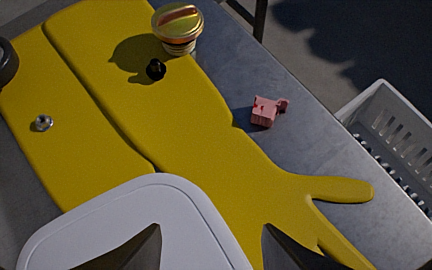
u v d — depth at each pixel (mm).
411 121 914
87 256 226
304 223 310
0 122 354
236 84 375
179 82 373
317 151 343
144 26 407
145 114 355
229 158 336
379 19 1624
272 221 311
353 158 340
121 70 377
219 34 405
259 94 370
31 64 384
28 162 334
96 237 232
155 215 239
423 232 308
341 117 893
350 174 333
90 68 377
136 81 372
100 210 241
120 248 103
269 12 1622
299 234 306
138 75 376
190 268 224
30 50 393
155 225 137
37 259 226
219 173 330
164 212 240
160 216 238
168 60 385
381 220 314
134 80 373
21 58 388
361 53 1526
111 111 353
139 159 335
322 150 344
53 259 225
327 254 301
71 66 379
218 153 338
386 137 1037
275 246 117
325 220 311
